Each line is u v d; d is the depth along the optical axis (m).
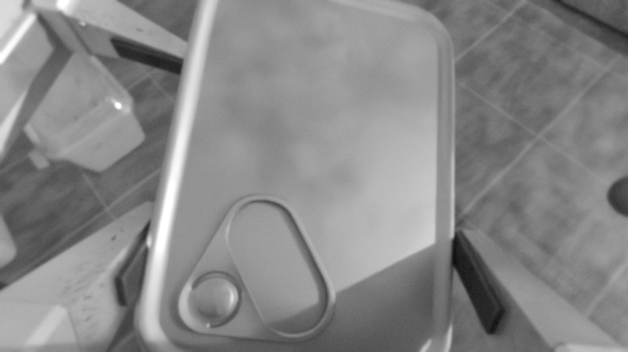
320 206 0.109
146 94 0.548
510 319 0.086
